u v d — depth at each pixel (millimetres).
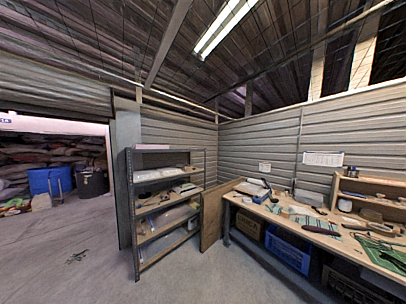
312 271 883
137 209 944
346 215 856
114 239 1338
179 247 1235
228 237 1263
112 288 871
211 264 1056
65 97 683
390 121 794
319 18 899
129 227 1232
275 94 2154
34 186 2107
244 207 1010
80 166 2971
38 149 2648
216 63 1379
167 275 962
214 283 907
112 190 2522
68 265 1039
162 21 969
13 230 1474
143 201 1087
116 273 975
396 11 890
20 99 630
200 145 1906
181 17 395
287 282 917
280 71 1585
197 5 859
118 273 975
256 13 896
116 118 1064
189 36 1051
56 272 980
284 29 1016
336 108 986
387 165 813
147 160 1317
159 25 1000
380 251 533
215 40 619
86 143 3380
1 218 1722
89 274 966
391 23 975
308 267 830
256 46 1201
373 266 495
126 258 1108
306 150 1163
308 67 1505
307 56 1326
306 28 1018
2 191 1993
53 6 832
